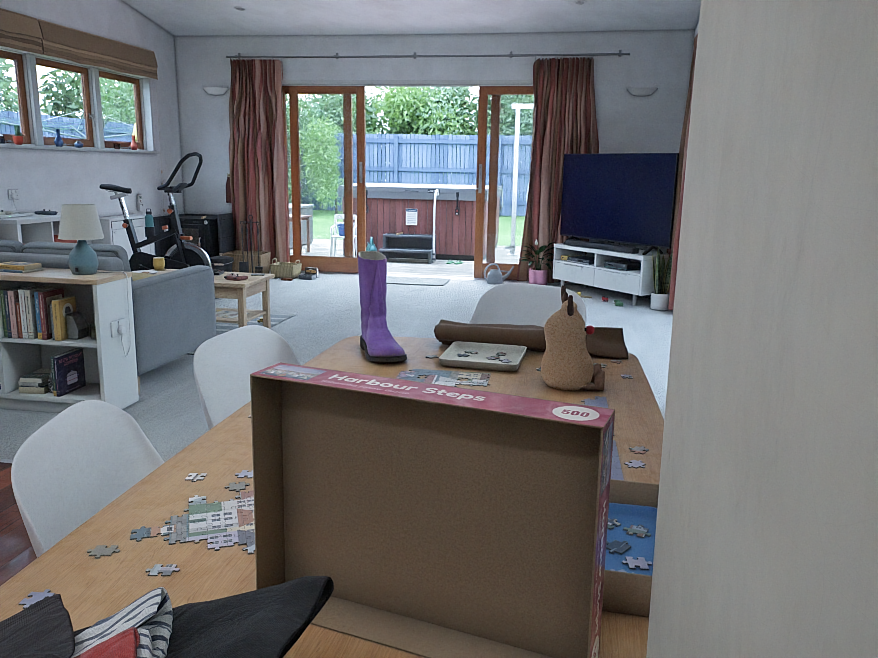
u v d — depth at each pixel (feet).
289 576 2.930
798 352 0.854
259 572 2.774
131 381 12.763
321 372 2.646
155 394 13.372
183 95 28.166
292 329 18.764
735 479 1.128
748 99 1.186
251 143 27.424
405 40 26.328
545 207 25.956
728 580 1.143
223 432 4.587
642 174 22.745
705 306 1.451
